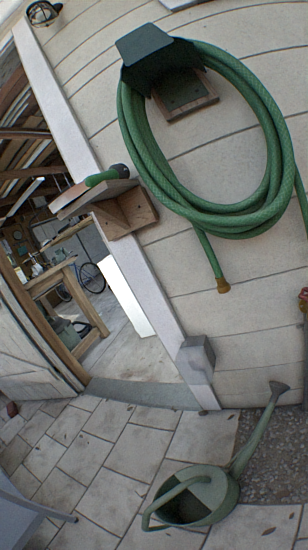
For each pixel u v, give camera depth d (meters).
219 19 0.172
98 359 1.700
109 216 0.450
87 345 1.830
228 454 0.591
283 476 0.400
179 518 0.371
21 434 1.024
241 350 0.616
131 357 1.544
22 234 4.199
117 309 2.662
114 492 0.550
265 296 0.501
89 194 0.363
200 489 0.361
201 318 0.611
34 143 1.833
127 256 0.576
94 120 0.423
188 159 0.410
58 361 1.252
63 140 0.460
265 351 0.584
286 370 0.589
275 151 0.261
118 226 0.518
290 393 0.634
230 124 0.336
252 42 0.195
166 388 1.097
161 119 0.378
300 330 0.504
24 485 0.590
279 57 0.198
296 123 0.279
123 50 0.193
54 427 1.047
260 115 0.242
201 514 0.375
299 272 0.436
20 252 4.023
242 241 0.459
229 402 0.782
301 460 0.420
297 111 0.262
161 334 0.680
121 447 0.798
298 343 0.525
